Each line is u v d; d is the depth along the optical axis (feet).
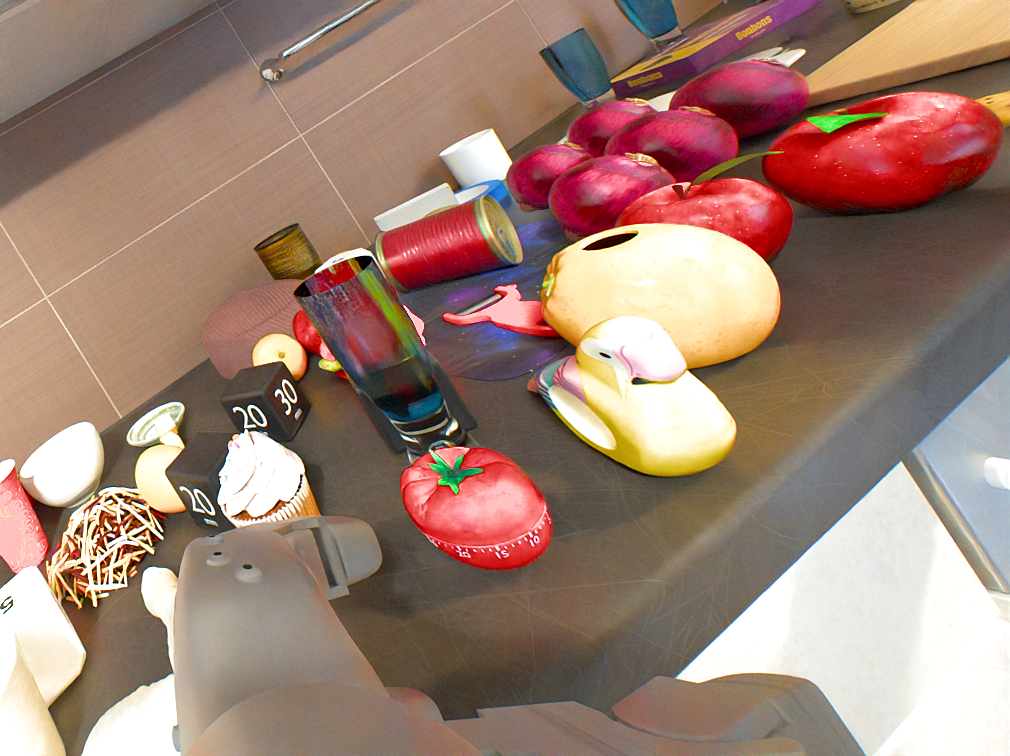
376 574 0.892
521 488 0.741
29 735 0.839
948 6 1.444
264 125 2.828
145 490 1.431
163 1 2.442
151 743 0.670
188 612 0.318
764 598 0.722
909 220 0.918
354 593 0.883
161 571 1.109
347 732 0.171
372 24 2.962
